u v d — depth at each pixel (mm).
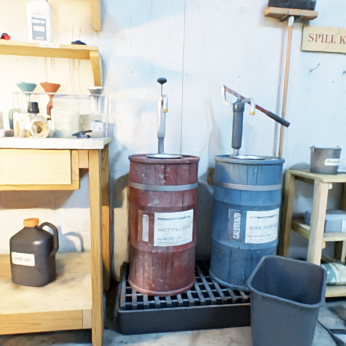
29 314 1177
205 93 1706
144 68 1636
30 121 1091
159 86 1663
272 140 1809
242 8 1660
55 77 1580
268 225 1430
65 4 1531
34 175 1080
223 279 1508
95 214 1151
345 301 1663
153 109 1678
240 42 1688
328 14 1734
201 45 1660
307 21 1723
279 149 1771
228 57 1692
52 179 1092
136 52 1617
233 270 1468
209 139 1752
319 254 1553
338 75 1803
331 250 1992
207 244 1857
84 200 1705
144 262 1396
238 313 1396
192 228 1434
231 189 1423
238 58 1701
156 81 1657
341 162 1898
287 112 1794
